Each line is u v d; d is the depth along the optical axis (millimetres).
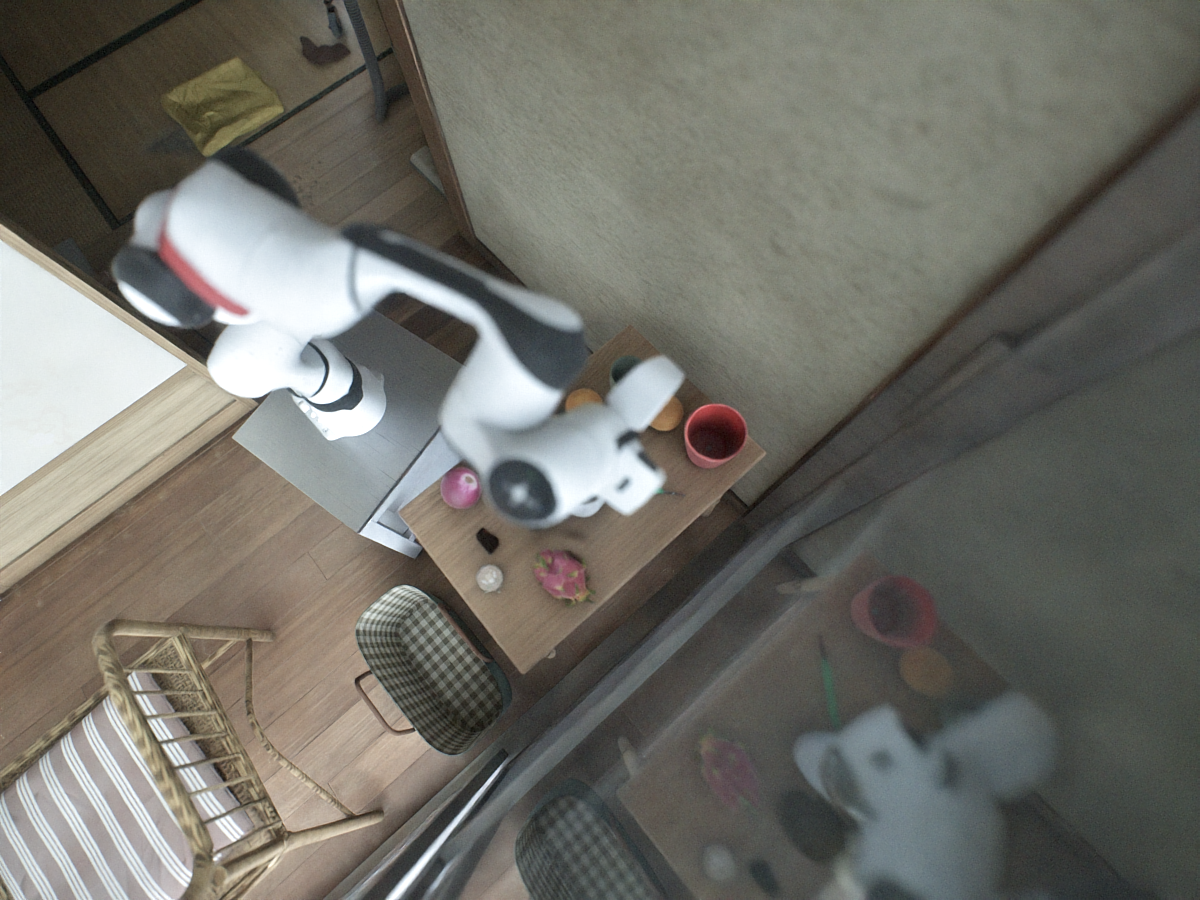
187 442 1649
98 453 1479
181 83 2143
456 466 1084
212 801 1028
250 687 1256
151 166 2081
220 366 876
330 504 1192
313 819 1362
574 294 1471
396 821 1351
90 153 2119
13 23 2394
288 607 1531
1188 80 362
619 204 1006
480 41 1012
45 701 1485
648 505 1039
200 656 1501
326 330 556
